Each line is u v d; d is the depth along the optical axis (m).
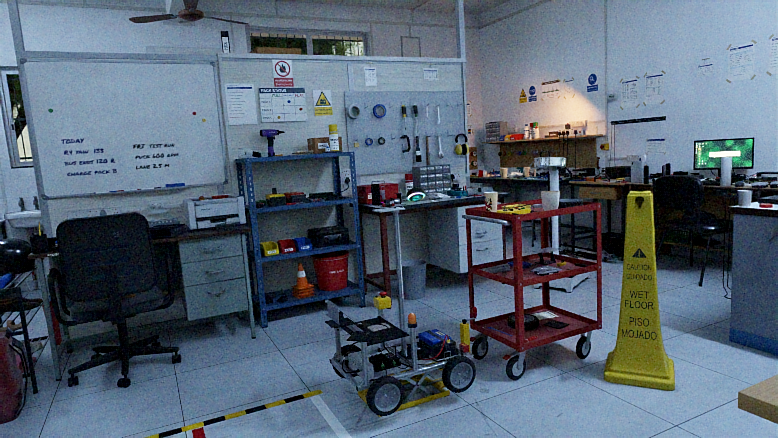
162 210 3.556
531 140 6.647
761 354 2.677
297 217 4.032
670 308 3.464
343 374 2.328
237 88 3.727
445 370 2.309
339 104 4.095
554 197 2.563
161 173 3.554
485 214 2.623
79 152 3.325
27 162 5.179
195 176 3.654
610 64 5.425
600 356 2.779
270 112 3.843
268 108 3.833
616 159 5.499
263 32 6.094
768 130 4.147
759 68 4.152
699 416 2.134
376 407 2.151
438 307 3.808
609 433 2.054
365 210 4.008
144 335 3.604
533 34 6.388
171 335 3.568
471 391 2.478
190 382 2.784
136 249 2.745
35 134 3.211
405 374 2.264
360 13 6.526
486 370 2.697
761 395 0.823
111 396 2.675
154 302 2.909
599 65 5.552
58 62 3.227
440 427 2.177
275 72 3.840
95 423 2.402
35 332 3.831
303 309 3.974
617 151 5.476
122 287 2.732
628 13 5.161
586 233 5.983
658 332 2.398
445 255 4.255
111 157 3.409
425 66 4.406
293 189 3.996
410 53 6.893
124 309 2.811
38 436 2.317
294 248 3.700
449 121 4.546
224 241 3.252
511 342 2.555
